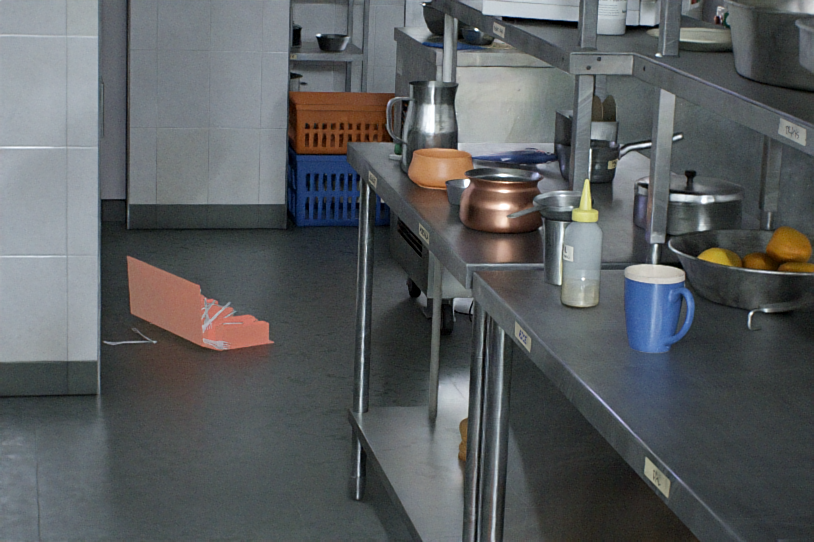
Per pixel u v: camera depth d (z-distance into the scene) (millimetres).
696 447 2398
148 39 7413
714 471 2311
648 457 2387
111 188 7603
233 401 5420
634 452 2441
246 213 7645
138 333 6080
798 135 2529
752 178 6232
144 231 7542
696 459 2352
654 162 3181
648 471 2386
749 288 3055
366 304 4564
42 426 5137
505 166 4294
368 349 4595
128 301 6468
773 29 2794
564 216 3164
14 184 5249
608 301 3115
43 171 5256
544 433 3364
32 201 5269
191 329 5917
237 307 6446
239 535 4421
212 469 4855
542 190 4030
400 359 5905
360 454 4648
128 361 5770
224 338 5936
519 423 3350
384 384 5639
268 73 7533
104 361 5760
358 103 8016
